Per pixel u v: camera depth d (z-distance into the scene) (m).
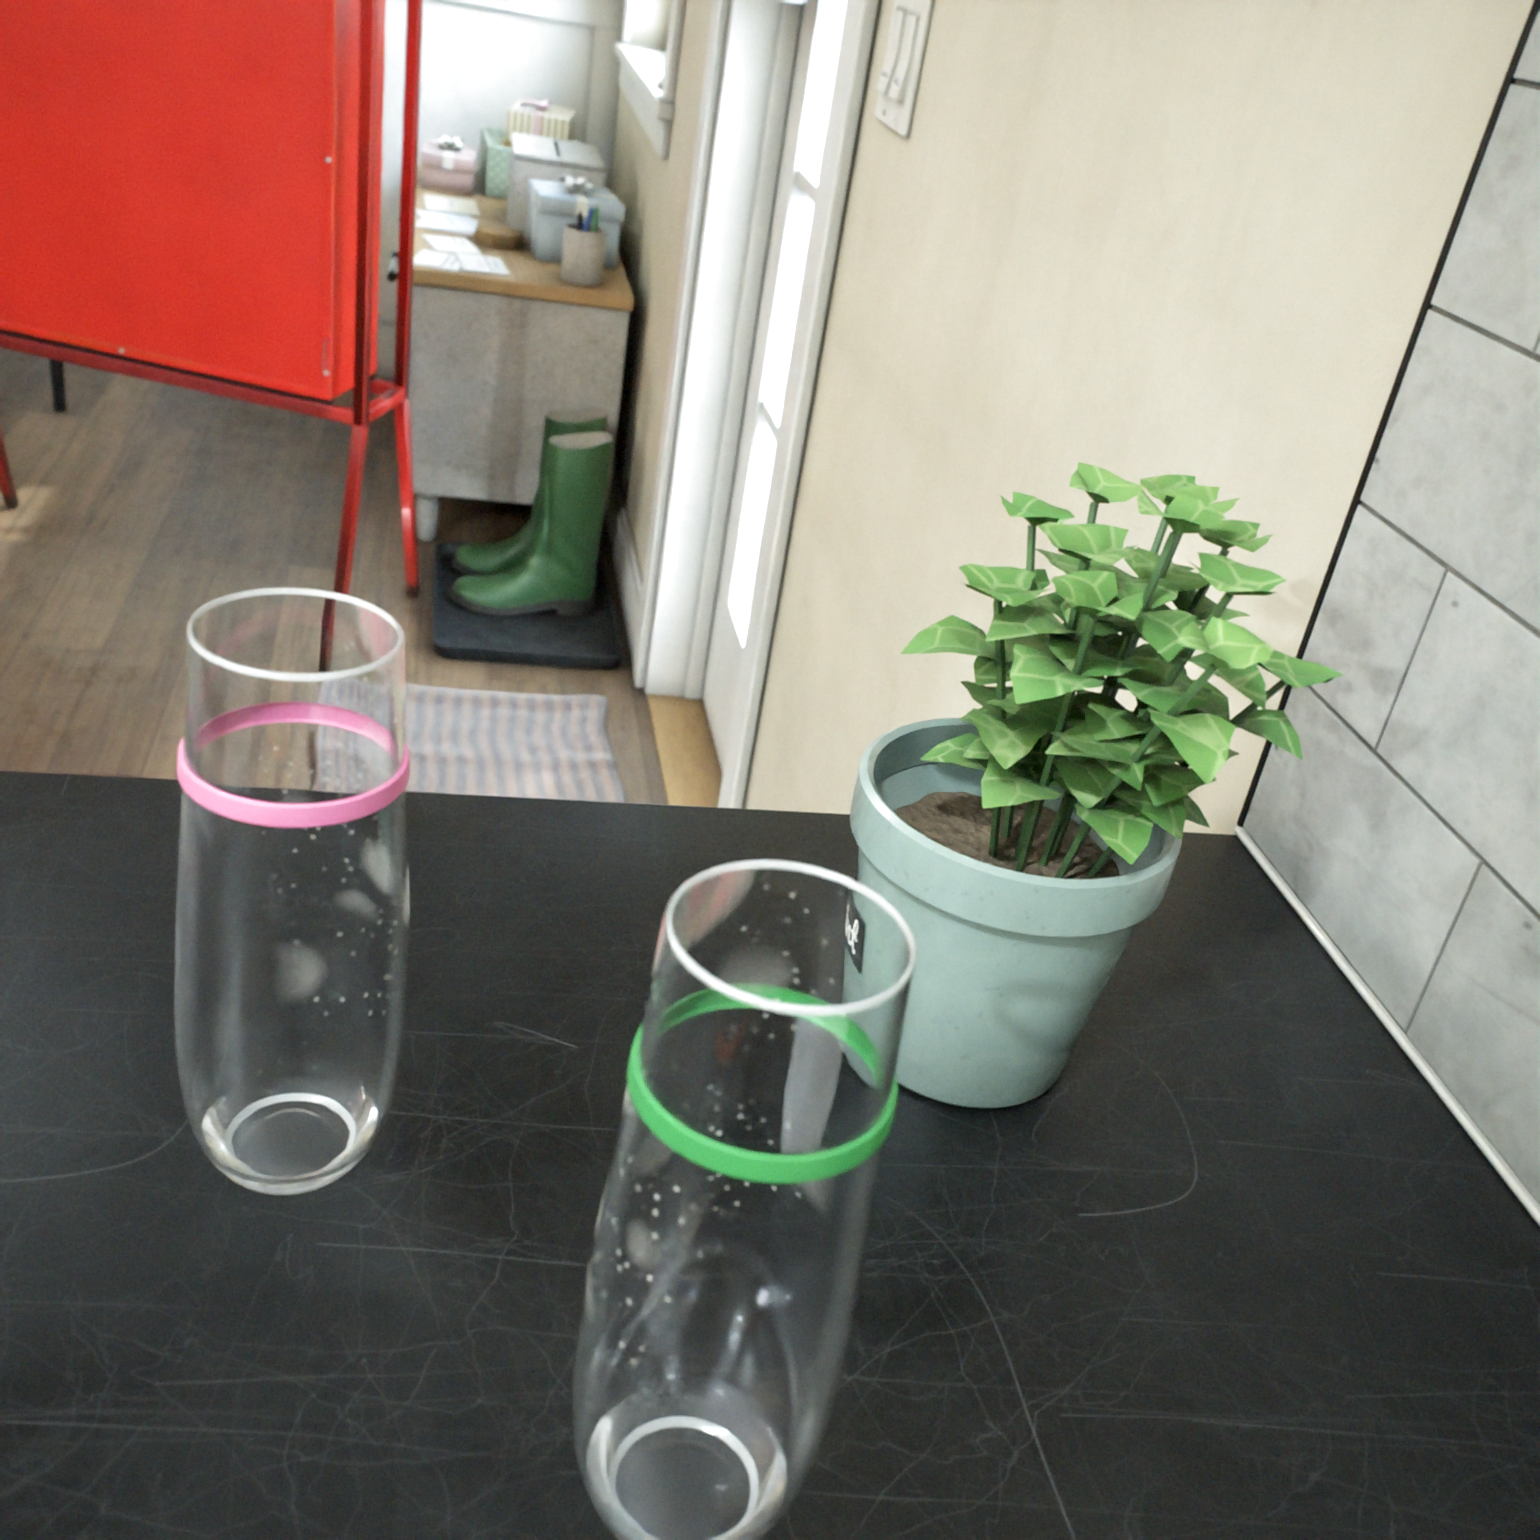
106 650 2.593
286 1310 0.399
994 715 0.508
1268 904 0.658
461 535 3.278
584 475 2.860
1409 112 0.630
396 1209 0.433
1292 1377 0.435
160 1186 0.427
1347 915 0.625
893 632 1.290
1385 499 0.616
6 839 0.552
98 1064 0.464
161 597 2.795
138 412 3.589
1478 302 0.568
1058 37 1.007
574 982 0.534
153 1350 0.383
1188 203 0.814
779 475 1.682
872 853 0.477
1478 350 0.566
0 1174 0.422
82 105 2.369
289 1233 0.420
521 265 3.080
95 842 0.559
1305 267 0.698
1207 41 0.804
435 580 2.984
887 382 1.352
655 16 3.634
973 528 1.110
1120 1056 0.549
